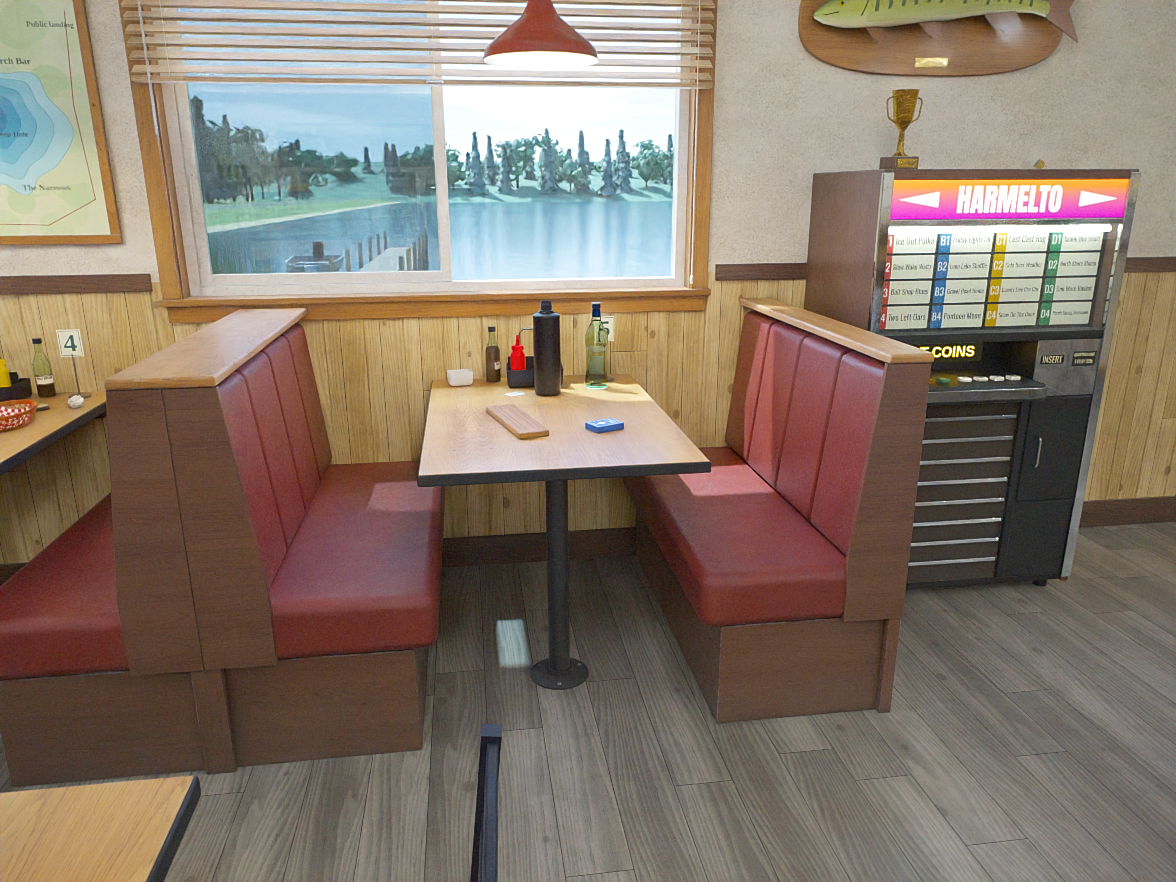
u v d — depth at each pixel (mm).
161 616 1999
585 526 3371
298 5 2667
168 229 2835
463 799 2052
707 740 2268
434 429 2457
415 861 1862
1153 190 3300
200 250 2953
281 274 3013
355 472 3018
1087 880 1802
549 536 2432
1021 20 3022
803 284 3211
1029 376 2858
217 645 2039
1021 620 2893
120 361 2947
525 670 2605
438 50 2747
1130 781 2103
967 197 2630
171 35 2755
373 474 2995
